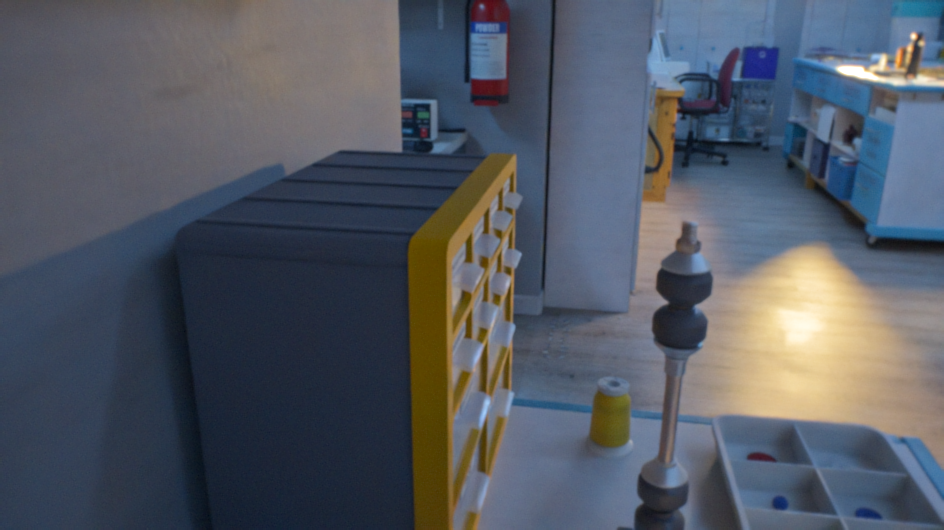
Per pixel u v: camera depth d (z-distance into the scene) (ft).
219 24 1.634
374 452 1.439
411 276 1.298
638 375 8.727
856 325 10.152
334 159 2.034
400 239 1.314
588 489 1.976
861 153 14.087
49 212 1.172
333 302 1.351
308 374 1.411
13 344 1.118
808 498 1.929
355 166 1.926
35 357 1.163
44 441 1.194
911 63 13.113
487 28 8.846
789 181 18.934
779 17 23.062
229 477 1.528
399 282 1.313
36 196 1.144
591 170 10.031
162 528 1.542
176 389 1.560
